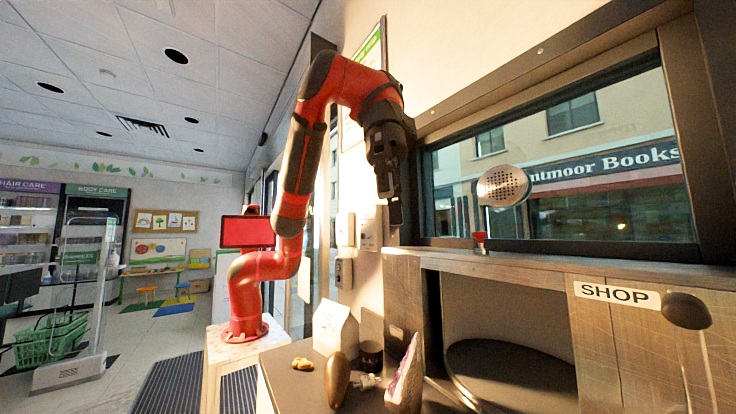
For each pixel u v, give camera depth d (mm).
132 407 1501
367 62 894
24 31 1629
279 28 1614
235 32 1645
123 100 2479
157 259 4297
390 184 274
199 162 4660
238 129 3187
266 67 1994
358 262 883
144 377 1818
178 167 4644
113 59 1894
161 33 1650
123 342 2404
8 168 3434
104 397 1598
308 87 396
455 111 571
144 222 4251
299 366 538
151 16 1520
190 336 2537
